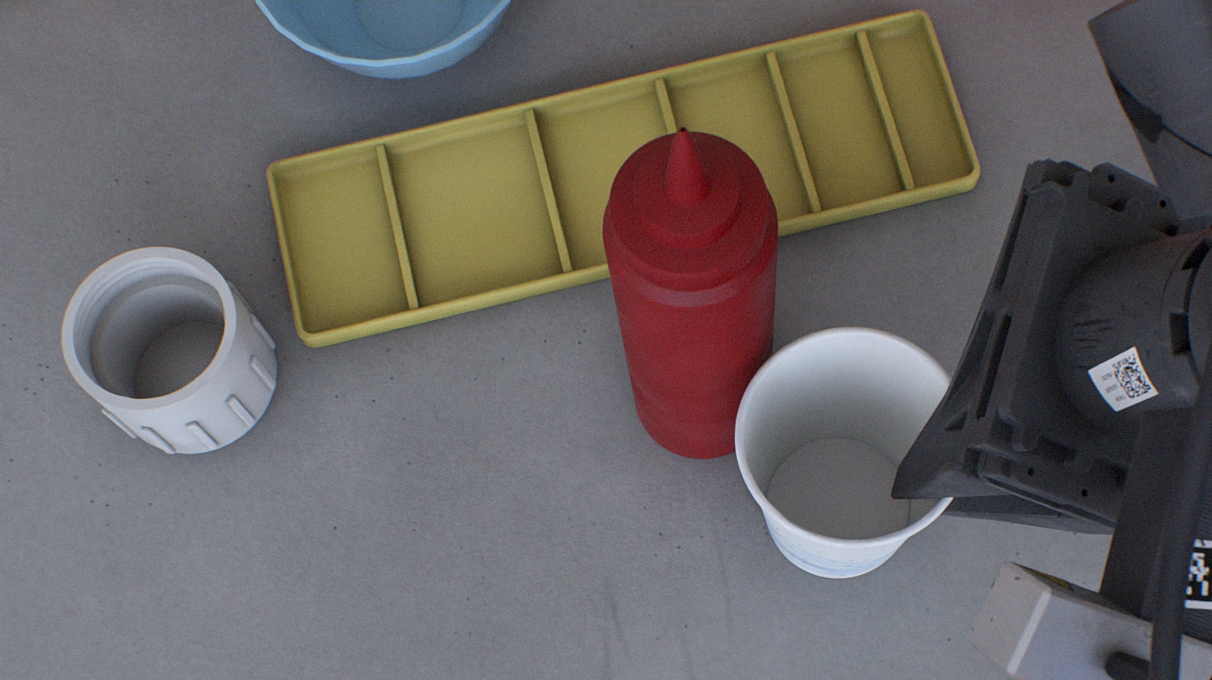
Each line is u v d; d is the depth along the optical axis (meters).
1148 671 0.377
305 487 0.620
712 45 0.667
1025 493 0.463
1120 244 0.451
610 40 0.670
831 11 0.669
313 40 0.634
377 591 0.607
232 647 0.603
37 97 0.673
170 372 0.631
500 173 0.651
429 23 0.670
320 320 0.636
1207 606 0.401
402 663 0.599
